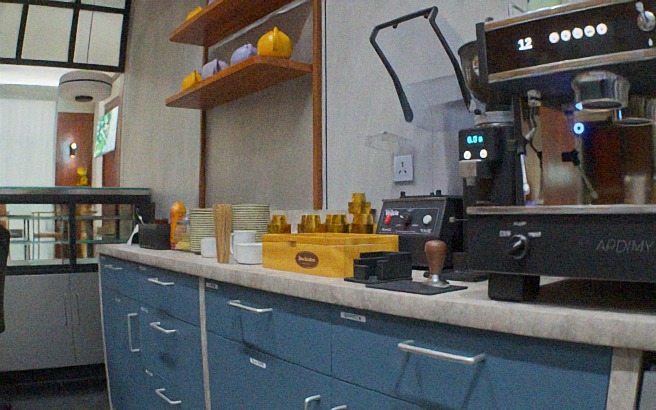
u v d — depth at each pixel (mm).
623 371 638
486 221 847
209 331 1604
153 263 1914
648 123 793
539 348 755
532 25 798
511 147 896
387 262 1126
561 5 748
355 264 1180
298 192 2269
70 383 3110
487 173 1221
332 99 2092
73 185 7507
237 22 2495
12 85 6701
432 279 998
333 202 2092
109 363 2547
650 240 626
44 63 3772
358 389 1074
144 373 2102
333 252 1245
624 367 638
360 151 1971
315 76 2127
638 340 614
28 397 2732
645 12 633
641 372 634
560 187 941
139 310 2105
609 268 676
